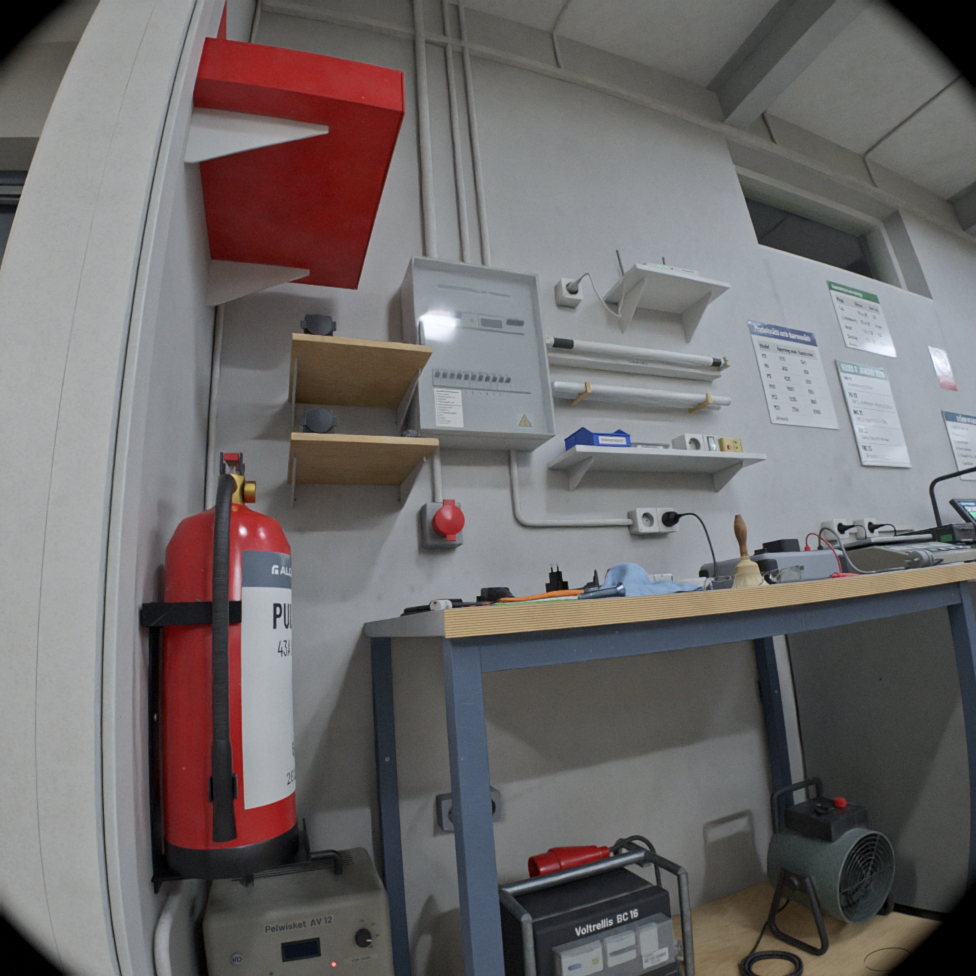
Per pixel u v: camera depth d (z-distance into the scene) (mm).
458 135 1583
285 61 753
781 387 1797
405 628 785
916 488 1941
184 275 799
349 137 837
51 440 447
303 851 606
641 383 1594
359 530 1213
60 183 501
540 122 1751
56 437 449
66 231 493
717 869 1287
